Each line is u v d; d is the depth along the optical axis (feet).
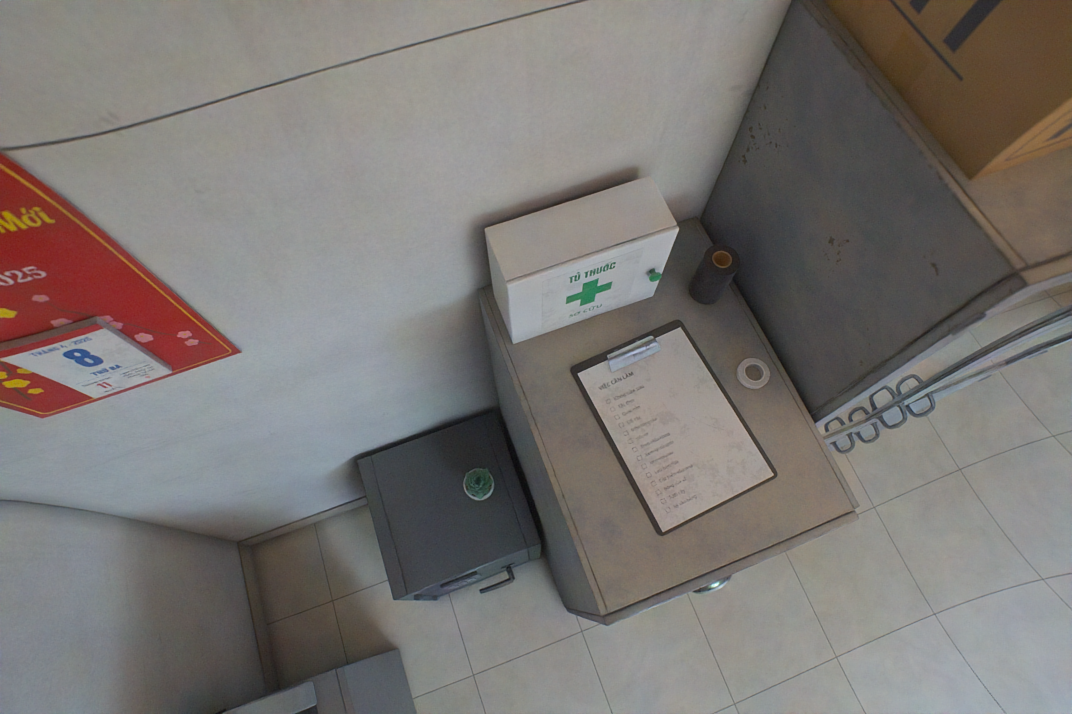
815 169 2.708
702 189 3.628
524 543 5.391
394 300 3.498
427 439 5.764
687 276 3.726
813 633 6.849
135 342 2.926
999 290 2.017
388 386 4.570
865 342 2.772
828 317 2.983
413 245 3.089
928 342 2.398
